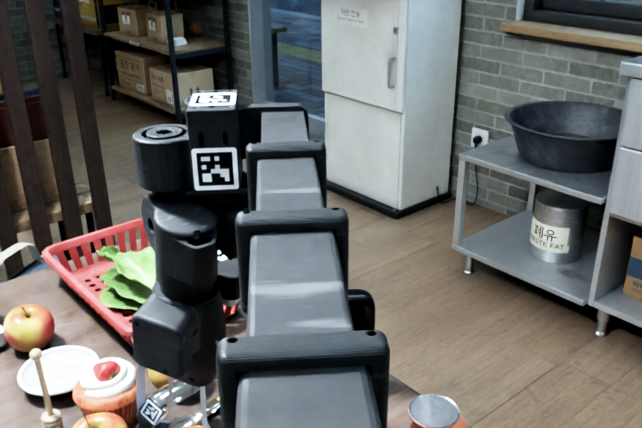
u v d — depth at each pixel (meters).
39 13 1.745
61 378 0.829
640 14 2.418
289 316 0.249
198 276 0.482
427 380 1.973
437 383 1.960
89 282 1.048
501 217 2.959
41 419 0.742
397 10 2.627
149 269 1.000
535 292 2.401
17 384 0.835
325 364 0.218
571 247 2.307
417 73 2.749
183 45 4.122
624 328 2.198
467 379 1.976
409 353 2.090
